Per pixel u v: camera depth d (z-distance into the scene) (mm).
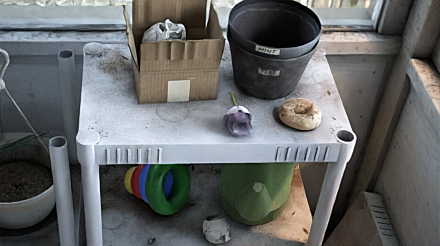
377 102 2011
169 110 1473
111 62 1582
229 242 1722
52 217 1729
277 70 1447
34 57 1751
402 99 1879
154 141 1397
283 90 1511
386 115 1954
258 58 1423
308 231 1772
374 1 1875
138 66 1574
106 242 1689
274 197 1710
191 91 1482
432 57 1774
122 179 1852
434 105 1645
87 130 1399
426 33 1730
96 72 1550
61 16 1733
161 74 1434
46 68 1789
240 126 1416
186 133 1423
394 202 1971
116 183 1839
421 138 1787
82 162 1406
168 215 1771
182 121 1450
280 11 1564
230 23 1450
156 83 1448
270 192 1689
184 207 1796
